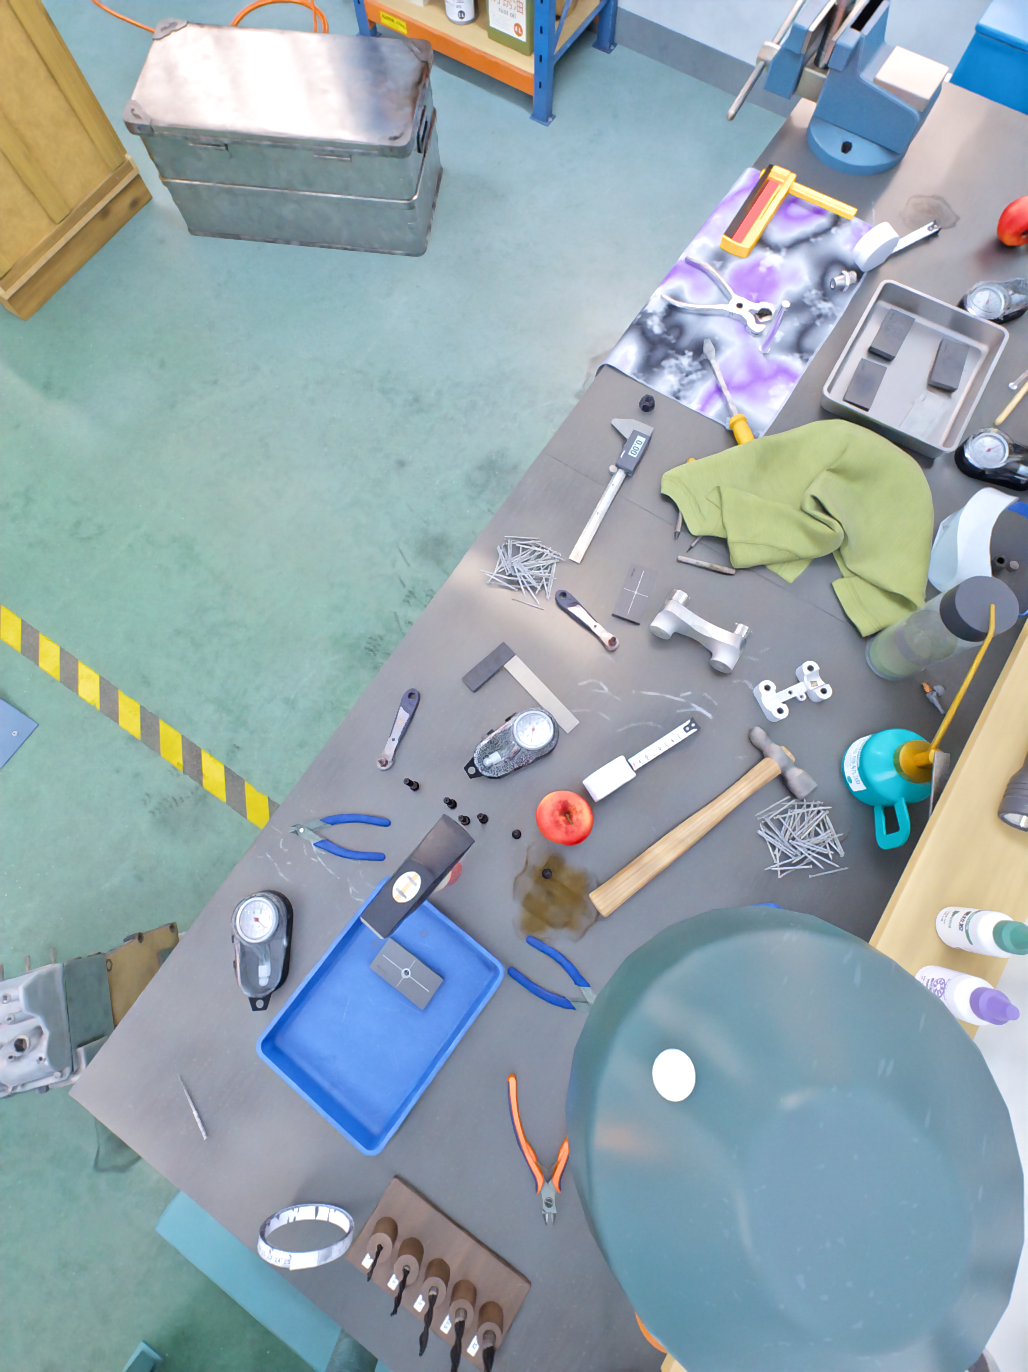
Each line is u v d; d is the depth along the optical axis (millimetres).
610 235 2139
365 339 2044
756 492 928
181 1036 767
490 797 835
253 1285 1365
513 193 2190
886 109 1025
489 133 2260
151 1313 1400
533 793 836
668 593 904
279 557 1855
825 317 1019
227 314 2075
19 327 2071
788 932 228
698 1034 207
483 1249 703
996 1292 191
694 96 2294
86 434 1967
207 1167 733
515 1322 693
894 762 752
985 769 673
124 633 1801
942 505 934
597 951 786
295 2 2434
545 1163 730
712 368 980
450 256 2125
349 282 2102
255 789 1686
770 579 908
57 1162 1475
